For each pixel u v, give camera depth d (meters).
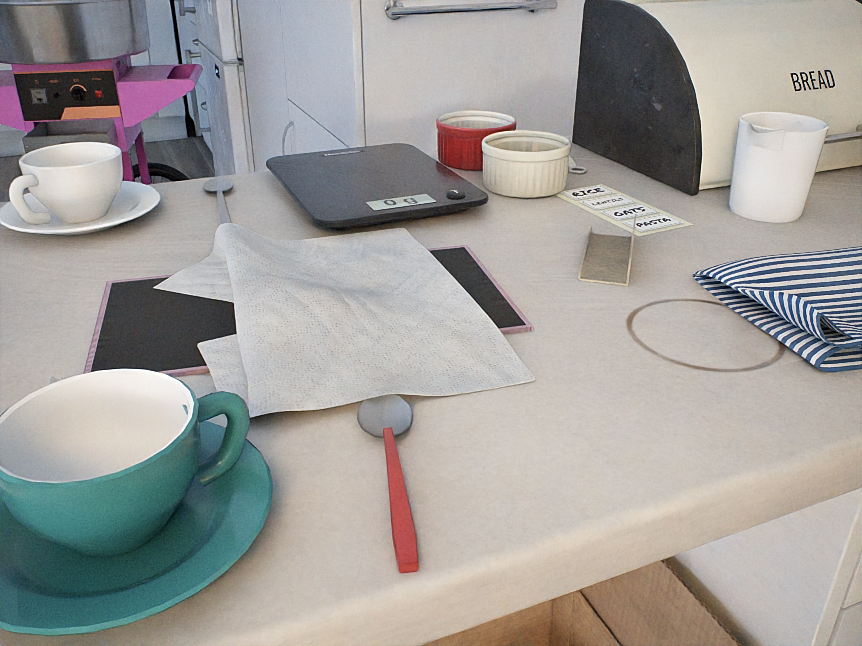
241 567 0.332
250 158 2.778
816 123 0.701
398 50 1.530
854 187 0.796
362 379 0.459
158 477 0.306
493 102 1.661
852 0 0.910
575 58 1.693
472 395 0.451
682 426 0.423
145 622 0.306
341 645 0.318
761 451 0.403
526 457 0.400
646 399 0.447
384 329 0.509
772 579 0.569
